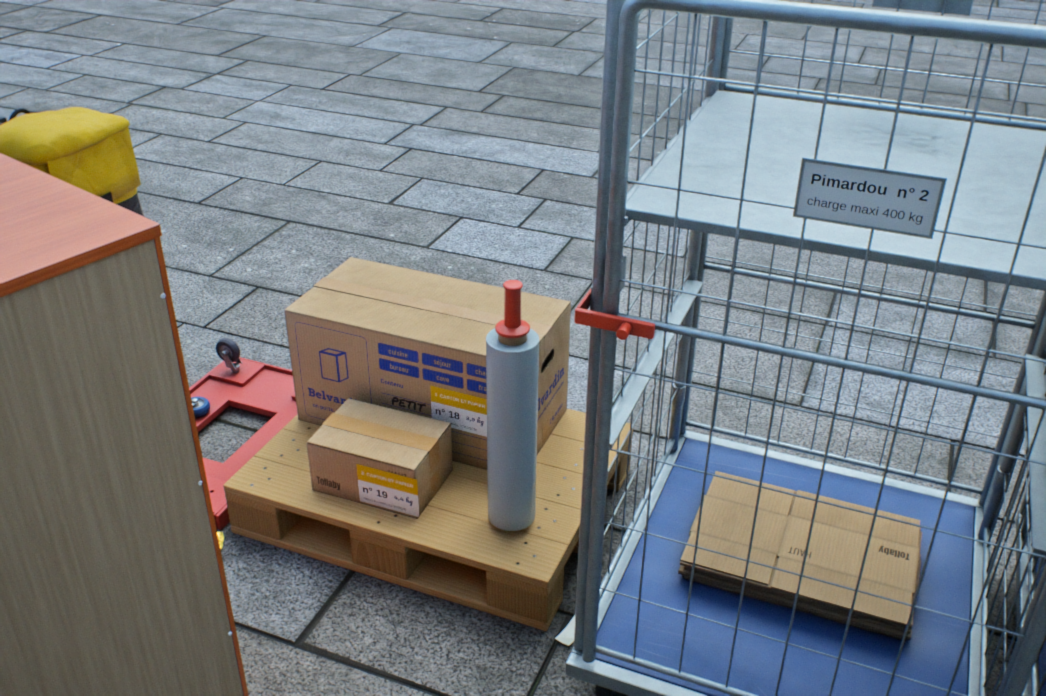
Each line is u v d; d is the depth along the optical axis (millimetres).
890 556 2026
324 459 2242
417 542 2163
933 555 2115
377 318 2347
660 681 1828
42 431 1224
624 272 1470
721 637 1916
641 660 1800
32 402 1200
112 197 2502
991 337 1275
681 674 1775
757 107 1846
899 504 2254
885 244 1354
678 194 1343
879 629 1908
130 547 1394
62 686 1380
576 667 1856
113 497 1342
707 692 1806
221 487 2464
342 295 2442
